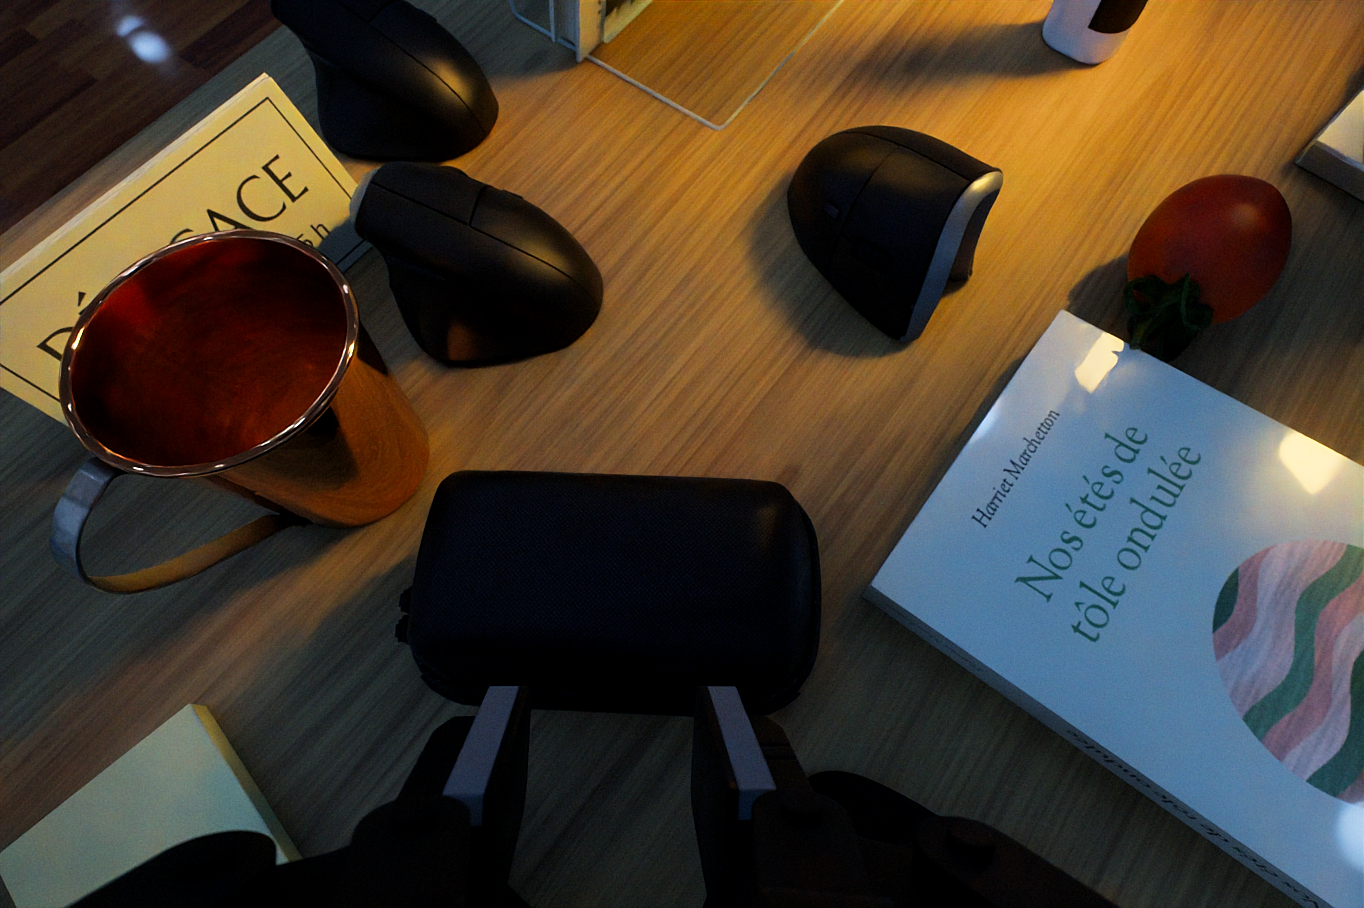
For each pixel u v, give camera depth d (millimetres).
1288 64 405
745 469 327
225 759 280
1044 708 270
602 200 387
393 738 290
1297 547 287
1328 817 253
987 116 399
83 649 307
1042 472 301
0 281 283
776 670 233
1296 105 395
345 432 256
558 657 235
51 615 313
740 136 400
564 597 232
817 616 260
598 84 417
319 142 343
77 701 300
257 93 318
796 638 238
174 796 276
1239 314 317
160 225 312
